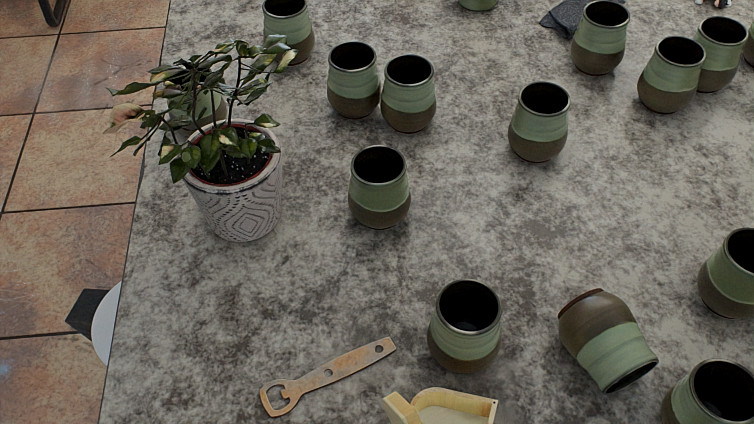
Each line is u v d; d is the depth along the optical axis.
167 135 1.089
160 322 0.881
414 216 0.979
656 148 1.051
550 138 0.987
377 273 0.920
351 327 0.871
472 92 1.137
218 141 0.792
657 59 1.037
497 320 0.758
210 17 1.277
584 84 1.144
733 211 0.973
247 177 0.869
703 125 1.080
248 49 0.808
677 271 0.913
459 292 0.808
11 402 1.782
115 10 2.826
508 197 0.997
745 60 1.169
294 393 0.814
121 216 2.155
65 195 2.214
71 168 2.286
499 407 0.802
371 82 1.052
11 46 2.693
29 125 2.419
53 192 2.223
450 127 1.088
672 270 0.914
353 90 1.046
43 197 2.210
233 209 0.881
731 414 0.769
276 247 0.950
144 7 2.835
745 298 0.817
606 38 1.091
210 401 0.813
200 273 0.926
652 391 0.811
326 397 0.814
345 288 0.907
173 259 0.941
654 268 0.917
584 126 1.083
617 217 0.971
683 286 0.899
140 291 0.910
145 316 0.886
